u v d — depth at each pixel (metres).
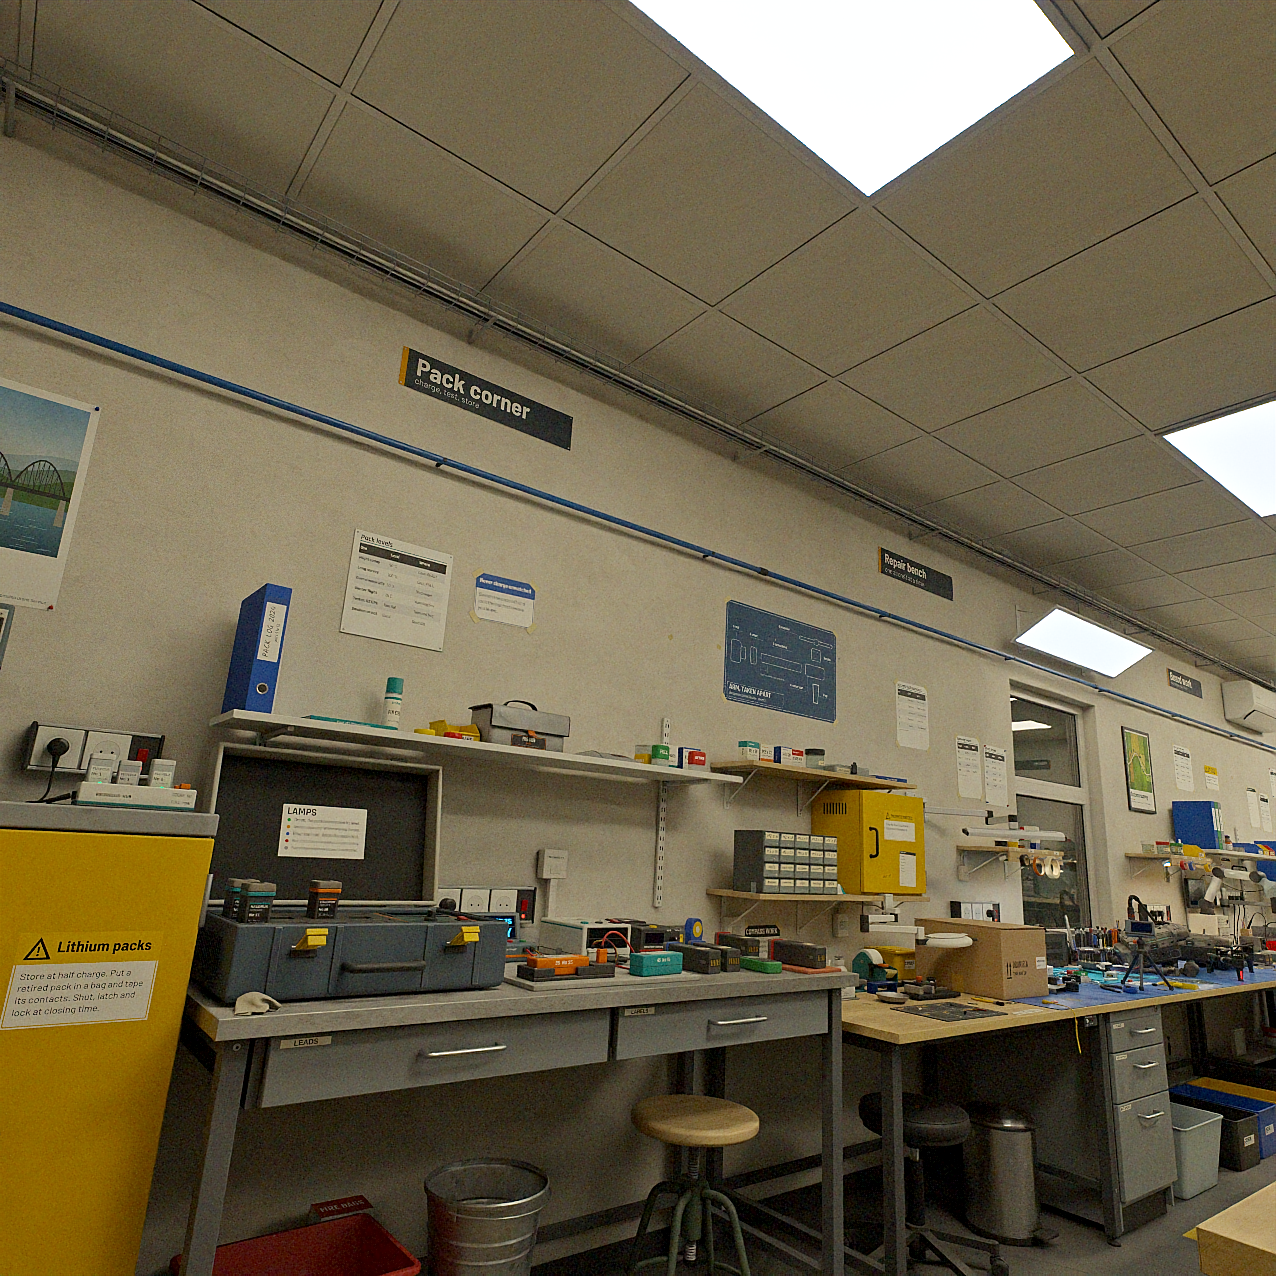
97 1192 1.320
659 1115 2.117
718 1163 2.670
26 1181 1.271
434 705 2.401
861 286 2.545
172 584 2.030
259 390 2.239
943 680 4.080
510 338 2.669
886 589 3.908
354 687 2.265
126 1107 1.361
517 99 1.972
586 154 2.117
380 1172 2.102
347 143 2.125
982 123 1.954
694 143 2.066
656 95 1.941
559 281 2.597
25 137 1.996
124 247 2.091
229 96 2.009
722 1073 2.740
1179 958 4.214
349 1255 1.829
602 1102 2.525
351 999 1.551
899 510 3.831
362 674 2.285
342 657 2.258
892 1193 2.175
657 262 2.489
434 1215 1.792
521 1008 1.657
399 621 2.373
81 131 1.963
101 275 2.047
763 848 2.772
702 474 3.259
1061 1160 3.035
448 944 1.675
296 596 2.209
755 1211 2.506
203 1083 1.900
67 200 2.029
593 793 2.692
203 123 2.090
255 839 1.894
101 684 1.905
